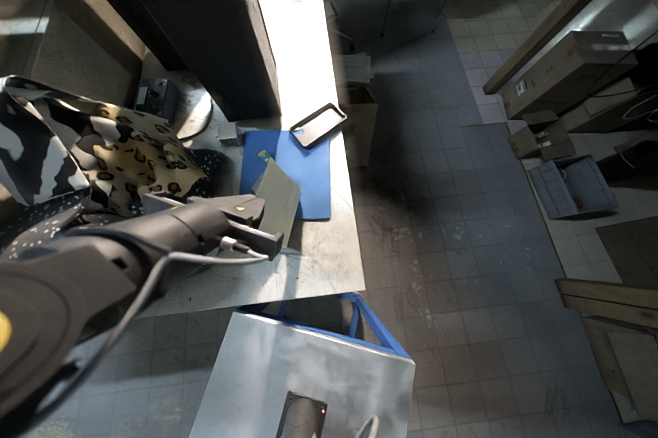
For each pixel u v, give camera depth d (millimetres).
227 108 458
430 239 1249
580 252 1240
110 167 293
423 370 1072
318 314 1135
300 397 367
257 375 379
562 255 1234
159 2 266
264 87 418
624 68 1065
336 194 472
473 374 1070
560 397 1049
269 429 358
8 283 65
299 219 456
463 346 1103
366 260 1213
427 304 1155
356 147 1118
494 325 1131
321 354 388
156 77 551
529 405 1039
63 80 384
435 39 1668
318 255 436
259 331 397
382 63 1597
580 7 990
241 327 399
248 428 358
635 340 909
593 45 1067
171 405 1021
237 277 423
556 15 1049
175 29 298
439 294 1169
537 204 1314
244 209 212
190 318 1122
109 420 1003
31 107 223
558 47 1153
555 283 1189
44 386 68
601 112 1249
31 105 223
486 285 1185
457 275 1197
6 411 56
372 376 380
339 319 1130
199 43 320
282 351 389
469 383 1060
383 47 1639
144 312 404
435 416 1022
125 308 96
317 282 422
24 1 383
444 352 1095
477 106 1504
